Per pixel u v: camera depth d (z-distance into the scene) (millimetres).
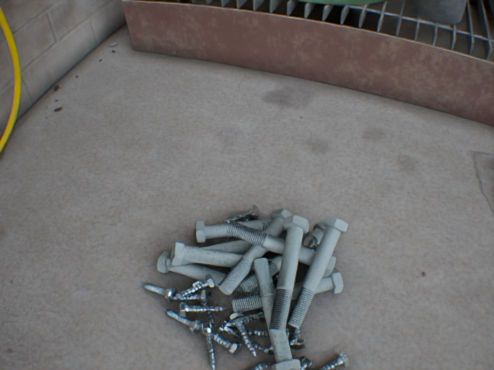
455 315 478
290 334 476
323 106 753
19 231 583
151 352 463
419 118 728
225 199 615
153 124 735
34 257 551
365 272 528
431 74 691
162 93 796
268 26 749
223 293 515
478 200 598
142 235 576
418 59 681
